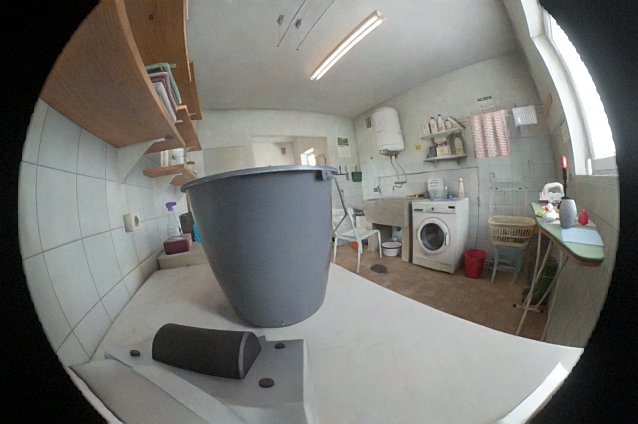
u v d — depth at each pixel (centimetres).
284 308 26.6
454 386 10.1
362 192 375.4
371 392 13.6
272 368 5.9
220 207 21.9
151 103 24.1
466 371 11.4
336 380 16.5
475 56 111.5
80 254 14.9
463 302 116.4
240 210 22.1
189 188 23.3
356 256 284.1
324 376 17.4
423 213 196.5
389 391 13.1
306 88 227.6
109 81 11.0
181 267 59.5
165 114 31.8
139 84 16.9
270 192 22.7
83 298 11.8
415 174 258.9
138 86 17.2
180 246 66.8
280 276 25.1
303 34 119.1
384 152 255.1
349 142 357.0
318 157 394.6
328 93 248.8
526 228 92.4
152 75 26.0
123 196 39.7
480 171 166.8
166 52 32.2
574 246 13.3
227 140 231.0
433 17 78.4
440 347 17.5
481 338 15.3
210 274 53.9
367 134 334.6
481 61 115.5
